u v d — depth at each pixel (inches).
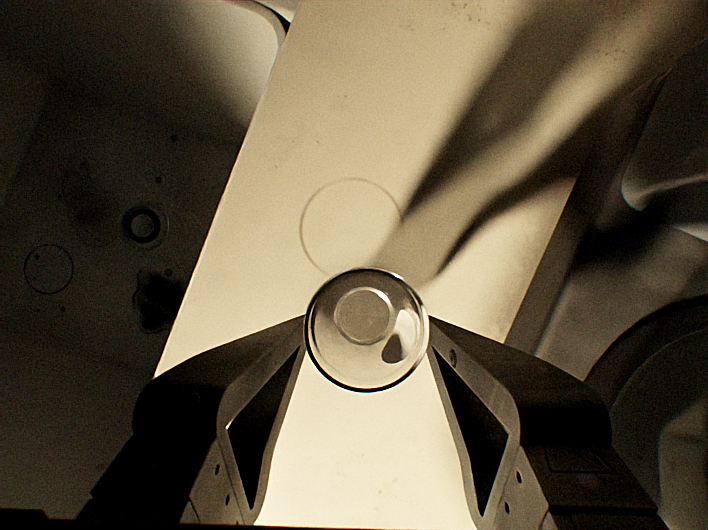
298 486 7.02
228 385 2.85
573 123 7.09
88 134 21.66
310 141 7.16
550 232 7.05
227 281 7.12
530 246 7.05
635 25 7.12
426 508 6.98
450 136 7.12
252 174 7.16
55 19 13.81
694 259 5.45
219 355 3.52
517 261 7.05
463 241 7.07
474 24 7.16
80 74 19.04
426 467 6.99
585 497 2.23
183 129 21.53
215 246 7.14
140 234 21.37
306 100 7.18
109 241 21.51
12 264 21.56
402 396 7.03
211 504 2.62
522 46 7.14
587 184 6.18
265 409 4.19
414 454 7.00
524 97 7.12
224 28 10.40
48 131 21.70
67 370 19.27
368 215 7.11
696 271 5.44
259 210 7.14
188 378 2.95
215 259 7.13
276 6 9.25
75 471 13.31
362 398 7.04
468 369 3.59
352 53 7.18
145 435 2.71
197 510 2.40
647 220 5.47
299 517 7.01
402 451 7.01
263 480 3.81
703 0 7.11
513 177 7.09
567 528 2.09
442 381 4.54
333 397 7.05
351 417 7.03
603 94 7.10
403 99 7.15
